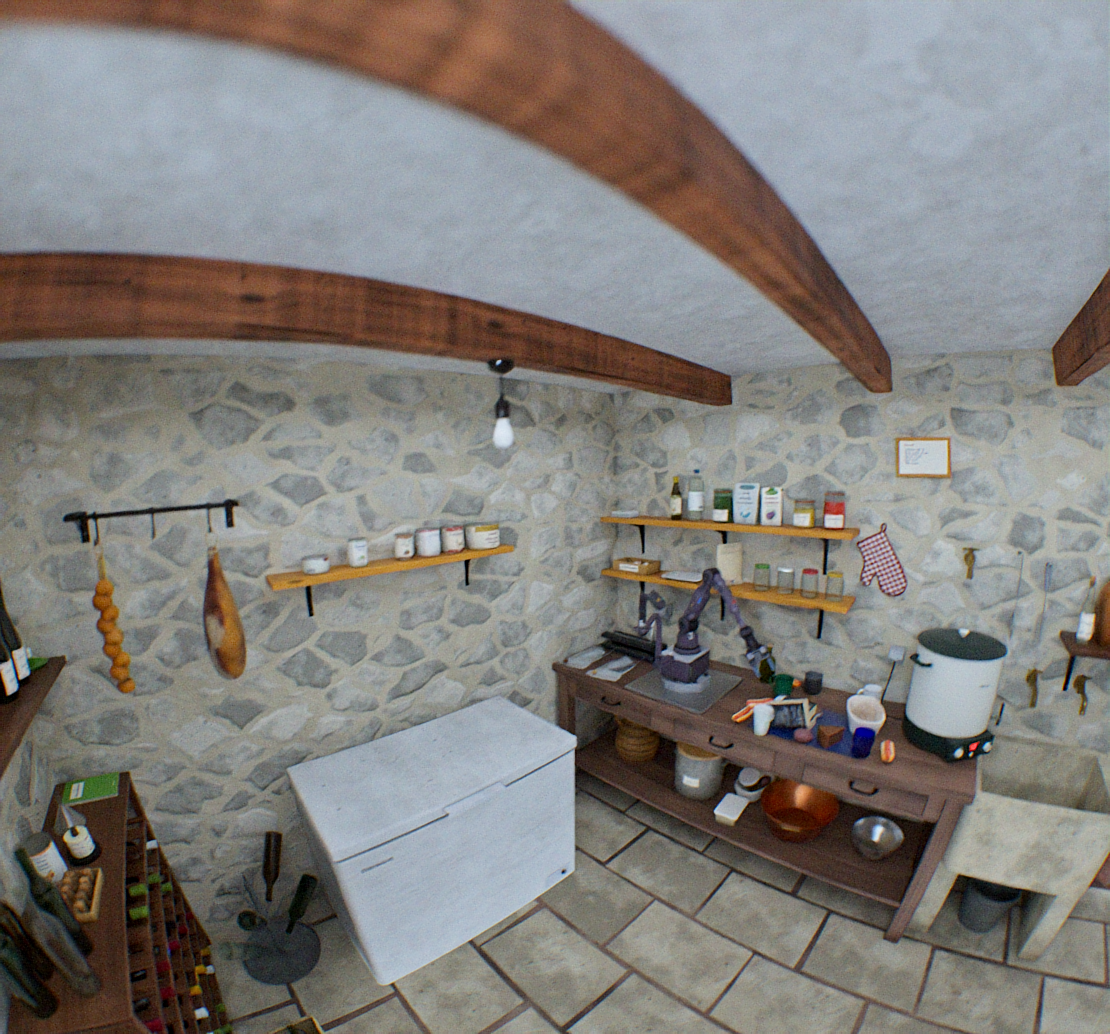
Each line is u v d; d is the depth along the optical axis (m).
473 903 1.448
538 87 0.292
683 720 1.883
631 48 0.352
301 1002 1.053
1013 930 0.874
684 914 1.551
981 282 0.780
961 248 0.660
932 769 1.170
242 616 1.480
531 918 1.599
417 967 1.271
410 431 1.912
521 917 1.608
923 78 0.294
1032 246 0.554
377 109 0.439
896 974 0.956
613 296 1.179
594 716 2.837
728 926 1.439
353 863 1.136
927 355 1.482
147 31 0.146
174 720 1.293
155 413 1.242
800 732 1.516
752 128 0.475
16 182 0.312
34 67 0.173
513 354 1.269
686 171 0.413
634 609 2.826
